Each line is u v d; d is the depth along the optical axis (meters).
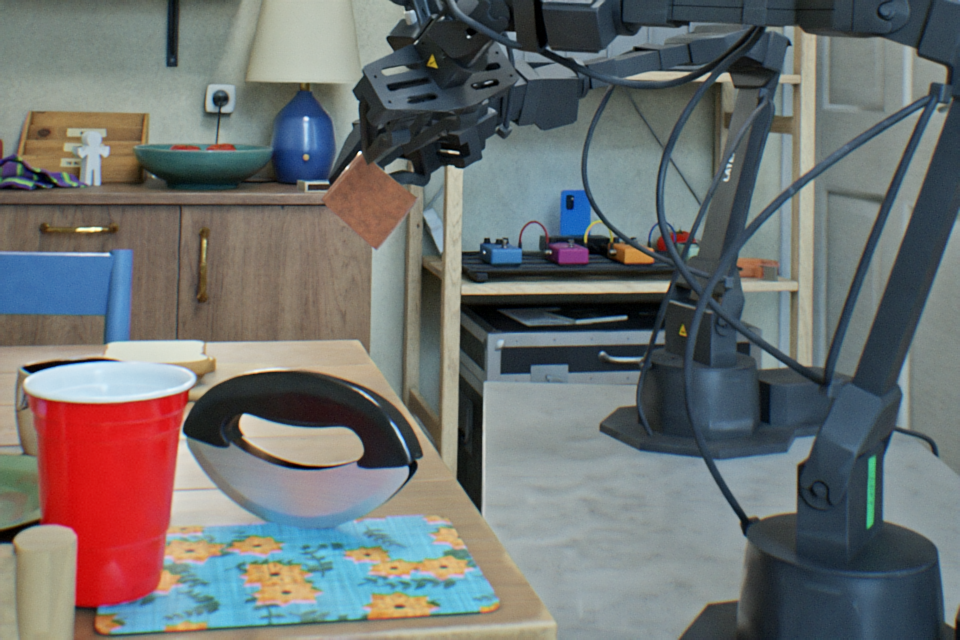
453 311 2.792
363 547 0.885
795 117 2.992
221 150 2.834
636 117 3.411
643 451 1.446
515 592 0.820
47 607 0.614
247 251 2.760
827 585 0.864
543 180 3.356
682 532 1.187
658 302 3.308
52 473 0.776
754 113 1.493
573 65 1.037
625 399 1.684
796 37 2.999
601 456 1.423
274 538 0.899
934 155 0.882
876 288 3.095
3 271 1.632
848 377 1.580
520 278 2.917
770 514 1.242
